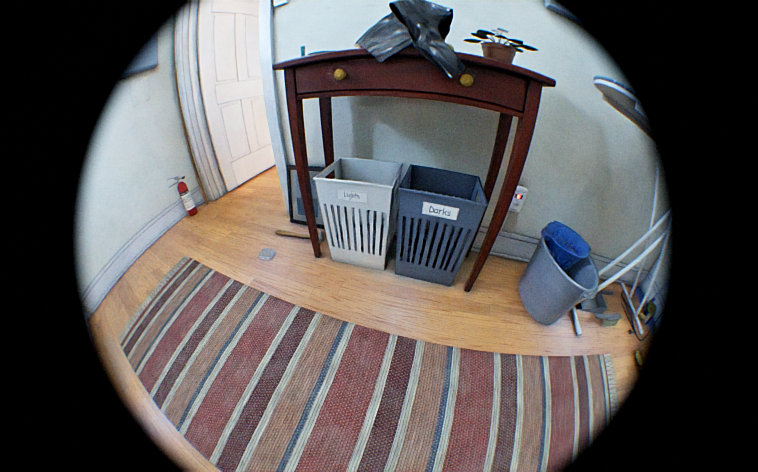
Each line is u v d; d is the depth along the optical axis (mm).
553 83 271
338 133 836
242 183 1633
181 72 715
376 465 330
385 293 785
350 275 854
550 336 583
